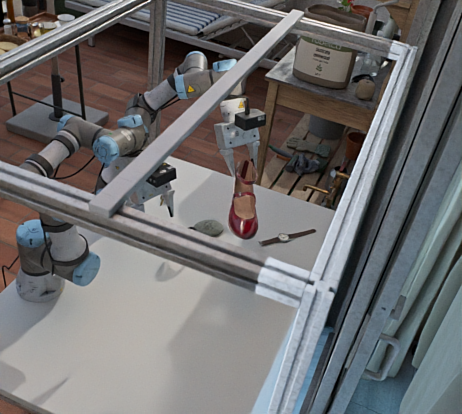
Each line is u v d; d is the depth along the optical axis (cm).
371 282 102.8
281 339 148.9
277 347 146.6
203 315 152.0
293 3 430.7
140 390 131.5
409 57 149.2
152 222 82.4
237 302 157.3
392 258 228.6
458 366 120.5
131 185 86.0
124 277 159.3
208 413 129.0
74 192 85.4
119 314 148.5
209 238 81.0
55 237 127.2
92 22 141.0
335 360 118.1
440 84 78.6
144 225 81.4
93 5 432.9
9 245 262.4
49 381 130.3
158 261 166.2
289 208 195.3
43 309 146.6
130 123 137.3
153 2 168.4
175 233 81.8
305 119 349.3
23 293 147.0
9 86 333.6
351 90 246.9
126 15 155.8
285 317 155.2
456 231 180.2
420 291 199.5
